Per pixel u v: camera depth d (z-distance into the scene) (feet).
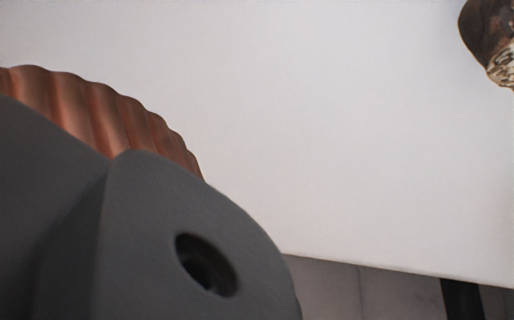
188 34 1.007
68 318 0.196
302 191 1.173
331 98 1.072
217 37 1.011
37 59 1.026
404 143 1.121
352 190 1.174
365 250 1.252
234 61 1.033
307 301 1.637
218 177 1.154
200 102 1.072
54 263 0.223
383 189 1.174
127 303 0.197
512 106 1.085
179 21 0.996
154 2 0.979
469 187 1.174
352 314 1.614
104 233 0.209
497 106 1.085
